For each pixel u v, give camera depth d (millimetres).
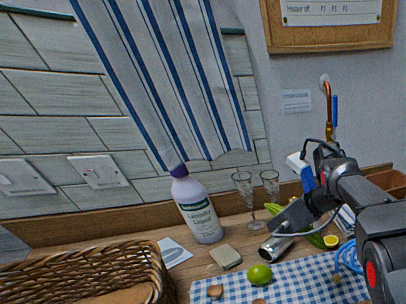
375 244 207
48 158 747
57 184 787
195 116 599
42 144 727
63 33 632
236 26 711
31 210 809
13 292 649
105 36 497
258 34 734
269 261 821
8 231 823
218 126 638
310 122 918
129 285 744
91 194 825
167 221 939
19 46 628
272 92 823
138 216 896
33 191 771
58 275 667
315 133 949
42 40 630
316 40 776
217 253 829
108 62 514
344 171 385
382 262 196
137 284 766
